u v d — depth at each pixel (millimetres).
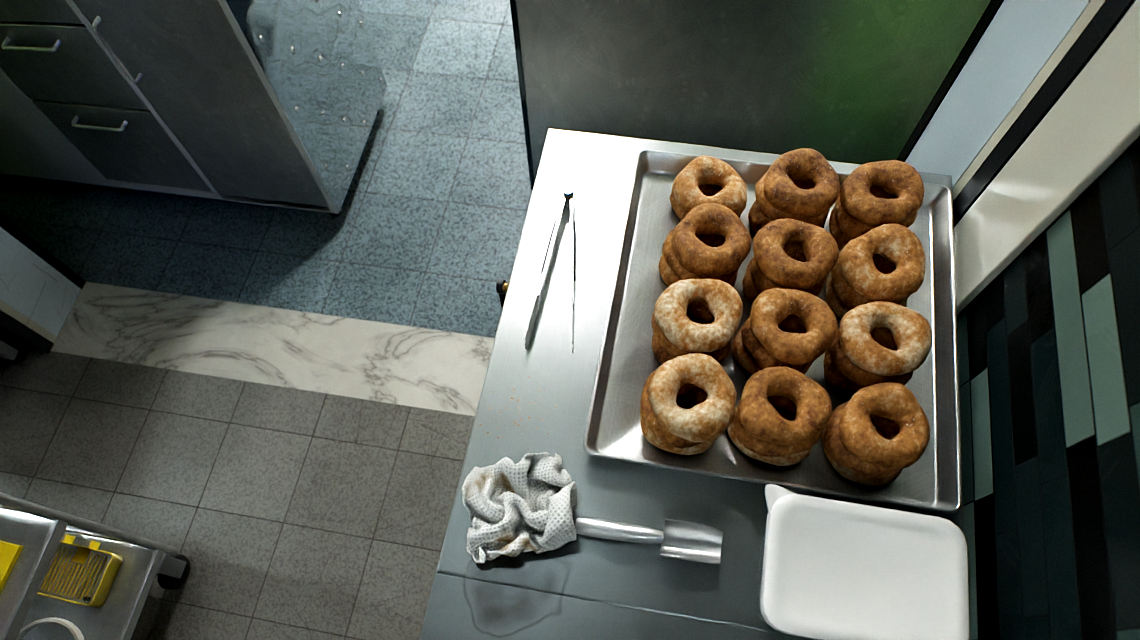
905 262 716
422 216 2170
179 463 1891
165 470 1885
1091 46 608
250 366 1995
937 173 925
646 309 802
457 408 1919
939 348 761
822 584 590
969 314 776
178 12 1476
